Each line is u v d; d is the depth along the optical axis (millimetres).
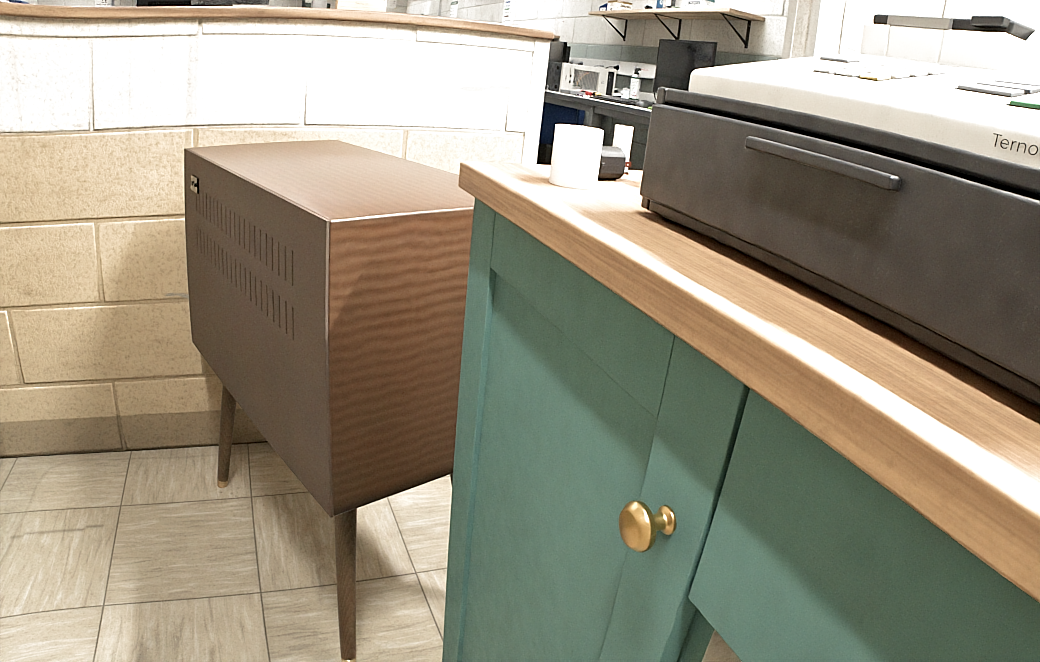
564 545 598
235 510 1453
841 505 293
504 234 678
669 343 425
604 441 523
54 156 1265
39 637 999
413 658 1137
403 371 927
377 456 946
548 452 622
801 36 1996
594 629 548
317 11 1376
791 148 369
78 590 1117
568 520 588
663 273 396
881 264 325
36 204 1284
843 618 288
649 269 405
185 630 1093
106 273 1412
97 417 1520
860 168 323
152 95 1312
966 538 209
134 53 1260
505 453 726
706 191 461
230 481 1552
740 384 362
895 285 317
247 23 1340
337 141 1447
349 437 900
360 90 1503
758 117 423
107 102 1274
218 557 1297
